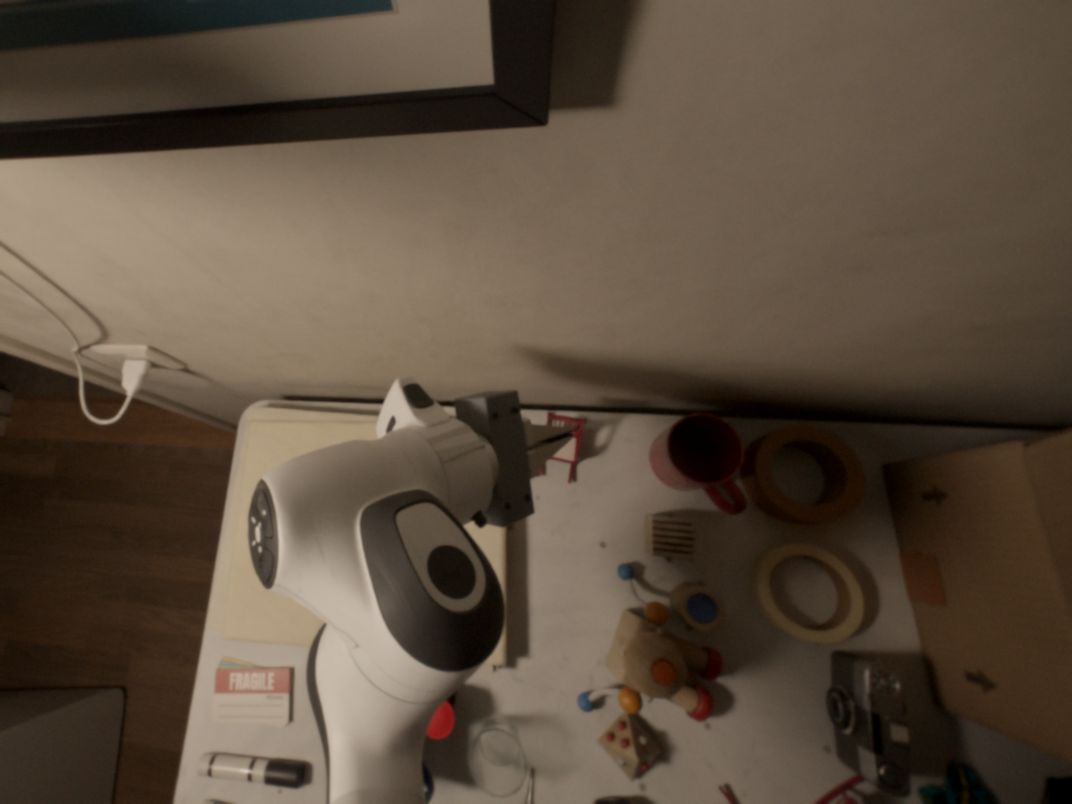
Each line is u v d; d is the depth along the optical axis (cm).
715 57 22.2
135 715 147.5
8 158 29.3
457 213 34.6
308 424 79.6
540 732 66.3
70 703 131.7
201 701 74.6
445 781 66.7
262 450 79.8
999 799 57.9
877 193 29.6
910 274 37.5
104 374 86.2
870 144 26.3
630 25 21.1
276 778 68.0
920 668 61.7
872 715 55.9
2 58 23.3
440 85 22.7
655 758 63.5
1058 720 47.6
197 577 155.3
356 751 36.0
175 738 143.9
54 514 169.5
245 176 32.6
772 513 67.2
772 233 33.9
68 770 129.3
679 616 64.5
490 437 46.7
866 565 65.2
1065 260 34.7
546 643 68.9
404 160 30.0
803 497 68.4
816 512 63.3
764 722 62.7
